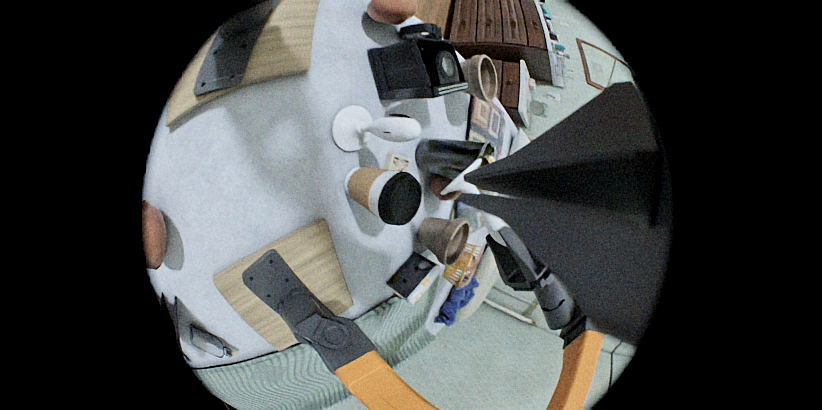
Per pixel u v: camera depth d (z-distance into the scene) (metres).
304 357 0.278
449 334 1.205
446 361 0.963
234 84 0.088
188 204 0.098
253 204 0.181
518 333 1.194
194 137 0.083
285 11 0.072
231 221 0.159
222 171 0.133
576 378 0.081
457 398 0.673
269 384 0.202
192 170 0.094
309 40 0.129
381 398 0.121
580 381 0.072
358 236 0.338
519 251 0.211
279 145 0.185
